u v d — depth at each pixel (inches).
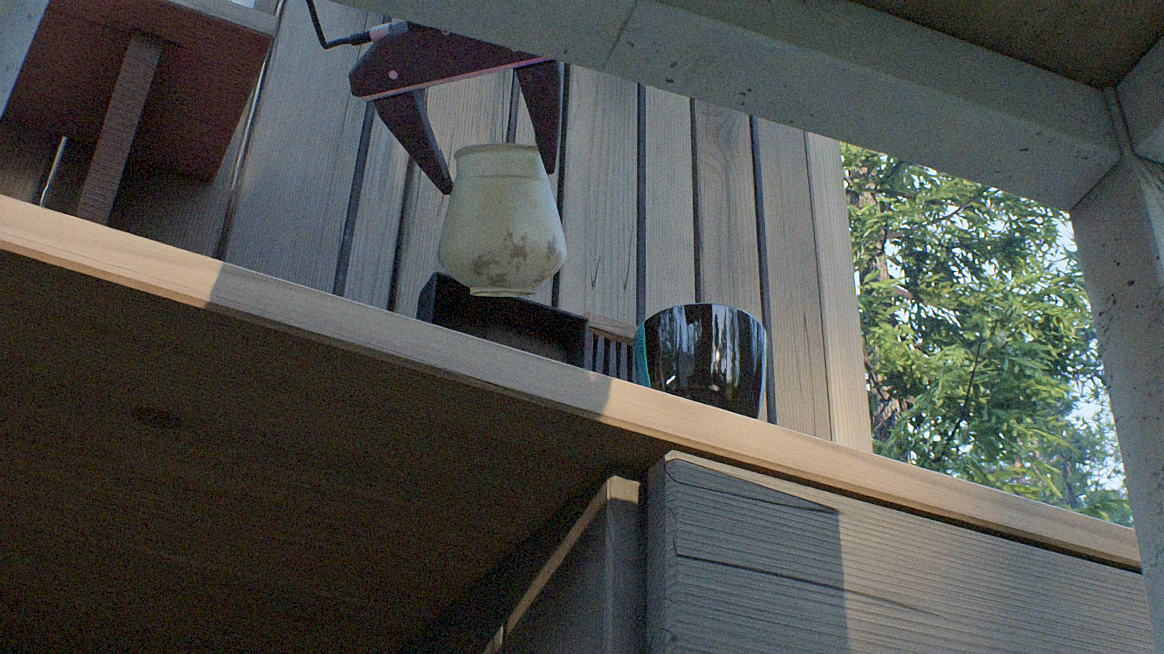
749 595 18.08
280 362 17.49
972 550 20.54
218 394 18.25
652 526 18.53
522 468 19.74
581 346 38.06
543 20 12.09
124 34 33.53
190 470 20.22
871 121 13.06
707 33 12.16
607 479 19.32
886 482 20.39
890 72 12.61
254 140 40.19
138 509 21.51
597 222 45.17
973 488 21.26
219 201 38.47
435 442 19.17
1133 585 21.99
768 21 12.36
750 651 17.61
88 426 19.19
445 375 17.67
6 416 19.05
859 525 19.68
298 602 24.59
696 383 22.42
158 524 21.96
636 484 19.41
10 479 20.83
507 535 21.71
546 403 18.21
